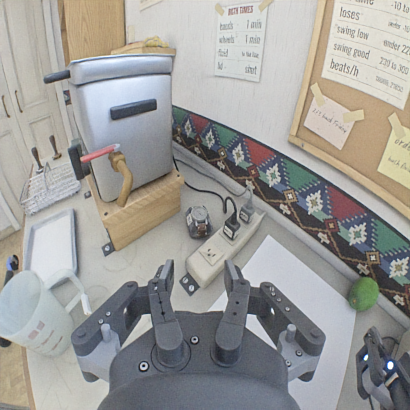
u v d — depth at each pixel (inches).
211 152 20.62
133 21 23.24
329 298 10.48
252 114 14.63
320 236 13.17
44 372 5.68
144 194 12.01
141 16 21.16
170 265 5.66
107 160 9.20
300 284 11.44
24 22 26.93
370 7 4.90
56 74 6.60
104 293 9.93
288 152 13.27
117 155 8.56
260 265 12.60
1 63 26.81
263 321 4.06
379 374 2.84
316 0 7.15
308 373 2.39
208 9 13.27
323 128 9.99
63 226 13.11
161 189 12.77
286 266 12.60
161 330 2.56
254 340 2.71
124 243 12.59
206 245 12.08
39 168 19.03
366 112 7.49
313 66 9.01
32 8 26.57
